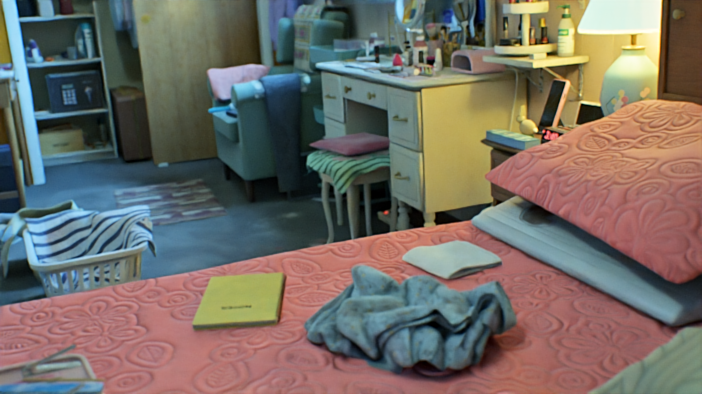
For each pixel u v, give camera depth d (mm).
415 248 1409
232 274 1378
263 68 4453
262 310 1203
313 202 3963
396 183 2777
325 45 3868
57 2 5413
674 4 1701
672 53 1728
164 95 4944
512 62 2371
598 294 1215
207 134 5103
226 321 1171
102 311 1261
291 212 3808
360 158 2864
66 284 2632
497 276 1313
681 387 808
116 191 4430
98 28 5178
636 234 1143
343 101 3187
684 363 845
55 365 1055
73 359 1082
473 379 979
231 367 1050
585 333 1086
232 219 3750
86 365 1052
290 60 4527
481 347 1004
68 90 5216
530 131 2153
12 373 1043
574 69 2416
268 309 1206
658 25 1805
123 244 2857
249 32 5054
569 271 1275
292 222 3642
